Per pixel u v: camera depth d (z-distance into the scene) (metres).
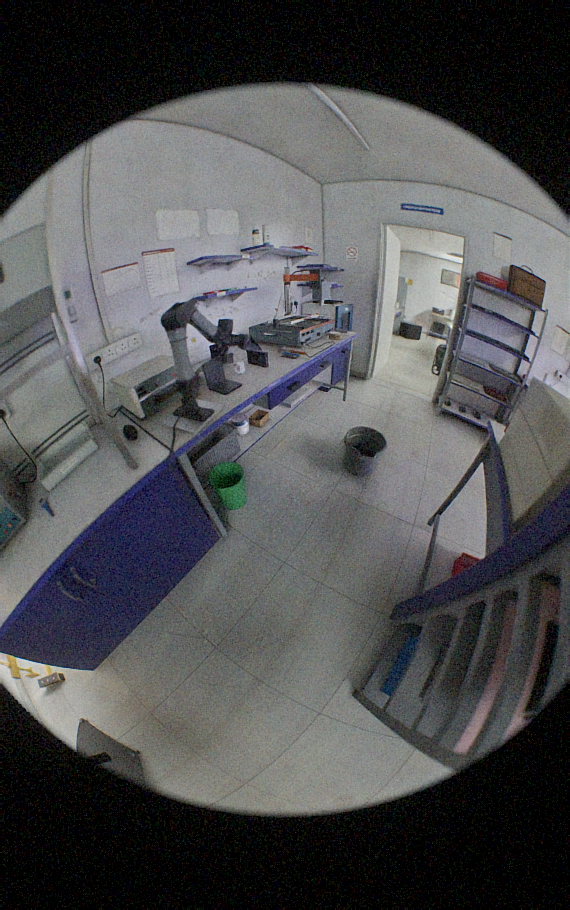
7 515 0.338
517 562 0.247
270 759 0.284
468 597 0.382
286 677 0.650
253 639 0.800
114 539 0.570
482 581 0.340
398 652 0.619
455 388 2.031
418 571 0.982
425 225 1.109
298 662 0.707
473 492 1.316
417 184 0.794
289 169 0.902
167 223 0.671
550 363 1.038
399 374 2.894
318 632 0.817
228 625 0.851
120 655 0.617
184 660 0.682
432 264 3.961
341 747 0.321
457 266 3.527
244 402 0.904
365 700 0.430
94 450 0.705
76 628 0.414
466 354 1.658
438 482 1.431
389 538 1.164
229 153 0.521
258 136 0.429
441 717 0.152
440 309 4.372
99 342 0.755
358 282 1.969
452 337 1.724
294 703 0.543
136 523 0.643
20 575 0.274
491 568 0.331
